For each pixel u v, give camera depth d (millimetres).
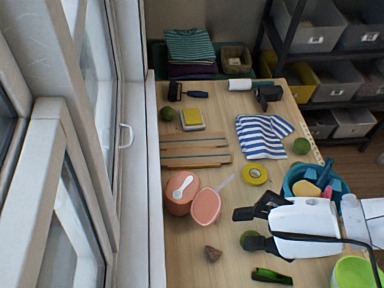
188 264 969
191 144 1243
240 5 1946
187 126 1302
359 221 501
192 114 1335
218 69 1798
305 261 1004
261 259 996
